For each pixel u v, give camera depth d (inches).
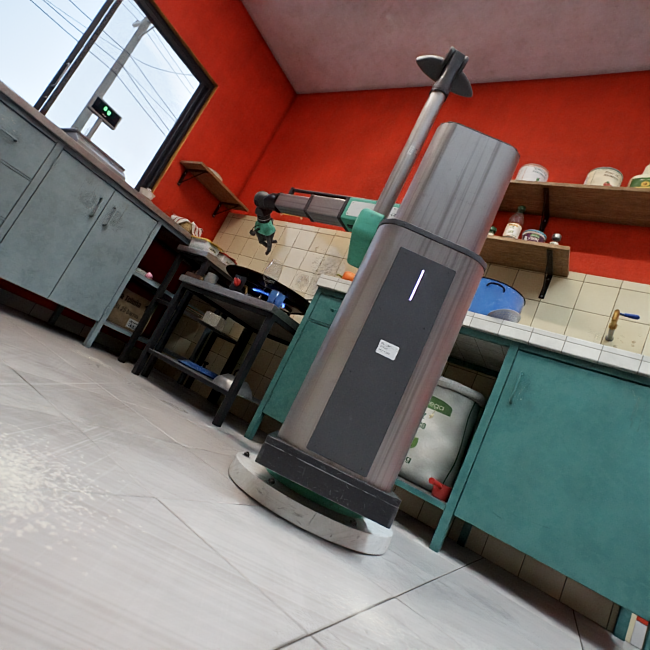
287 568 26.96
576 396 55.00
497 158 42.80
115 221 90.83
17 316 87.58
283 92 144.47
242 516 32.77
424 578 40.30
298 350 78.55
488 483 55.79
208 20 116.70
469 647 28.65
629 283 76.86
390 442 36.47
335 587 27.65
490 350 70.53
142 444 39.11
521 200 88.13
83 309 90.59
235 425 86.83
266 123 142.42
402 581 36.04
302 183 129.18
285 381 77.18
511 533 52.48
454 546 67.94
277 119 145.69
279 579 24.78
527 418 56.65
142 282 115.44
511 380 59.51
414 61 115.23
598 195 77.38
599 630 57.60
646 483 48.45
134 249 95.99
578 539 49.26
